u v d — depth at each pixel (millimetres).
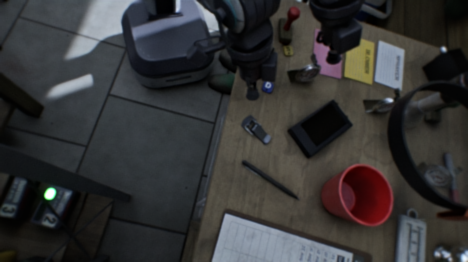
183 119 1496
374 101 660
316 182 574
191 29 1364
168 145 1440
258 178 553
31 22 1492
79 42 1510
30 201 779
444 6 815
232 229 511
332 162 594
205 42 1358
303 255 522
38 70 1425
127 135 1416
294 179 567
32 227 780
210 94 1569
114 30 1570
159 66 1307
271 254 512
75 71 1460
